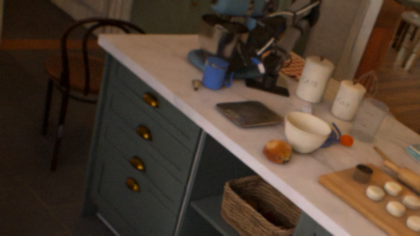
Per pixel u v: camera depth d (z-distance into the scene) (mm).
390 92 6101
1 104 3703
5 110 3664
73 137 3659
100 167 2918
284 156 2170
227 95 2521
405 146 2674
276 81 2674
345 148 2466
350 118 2700
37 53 4389
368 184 2226
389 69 6701
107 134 2837
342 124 2652
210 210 2569
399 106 5857
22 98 3833
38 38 4591
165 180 2624
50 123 3703
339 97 2665
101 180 2951
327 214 2014
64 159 3450
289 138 2270
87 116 3904
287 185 2089
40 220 2980
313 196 2080
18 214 2965
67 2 5081
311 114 2612
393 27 5576
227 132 2258
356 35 5159
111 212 2937
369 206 2098
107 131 2831
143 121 2638
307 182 2145
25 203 3046
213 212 2564
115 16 4774
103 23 2950
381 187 2239
